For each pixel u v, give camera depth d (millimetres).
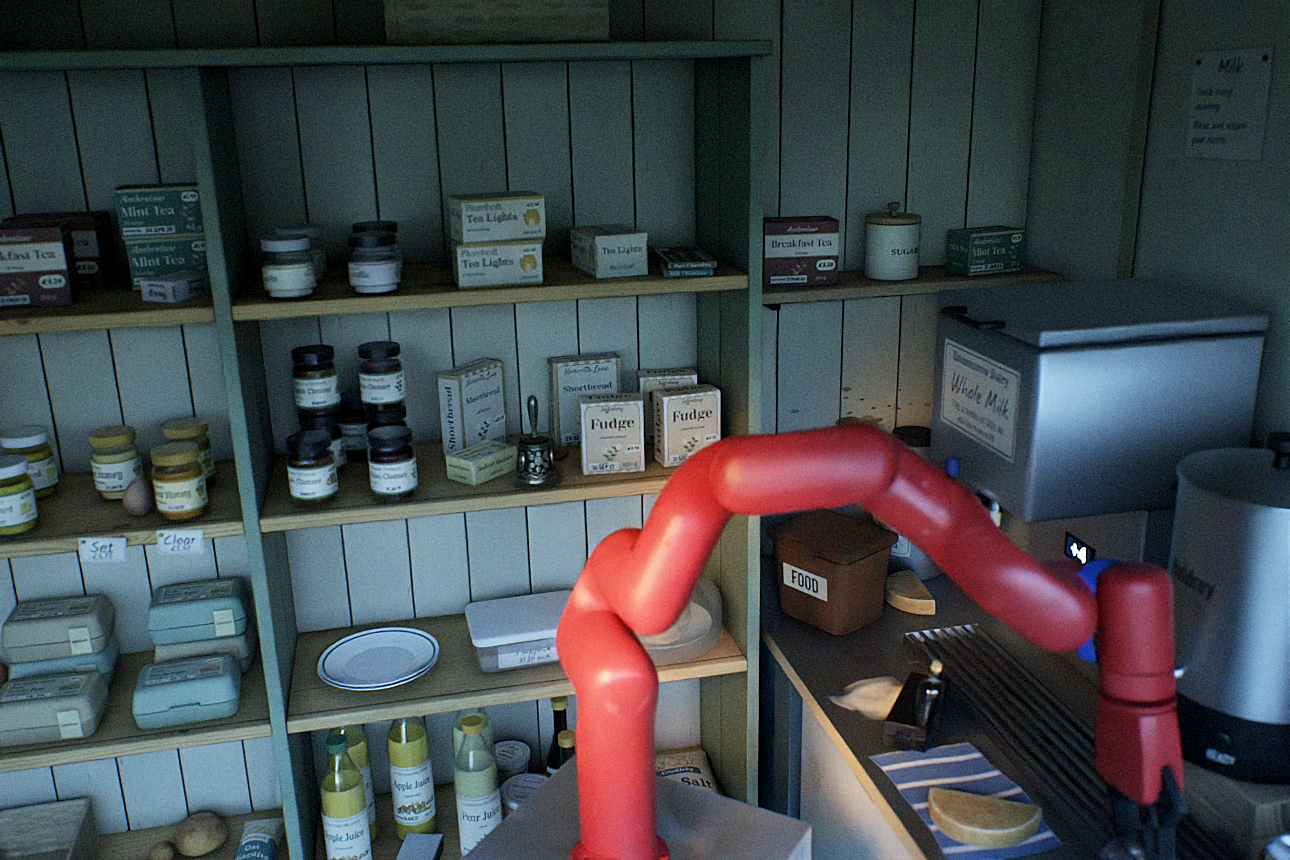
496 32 1610
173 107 1801
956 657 1838
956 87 2088
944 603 2070
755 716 2005
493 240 1695
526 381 2060
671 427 1878
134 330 1883
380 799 2210
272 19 1800
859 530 1987
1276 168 1573
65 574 1971
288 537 2042
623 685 1310
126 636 2027
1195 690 1391
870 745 1644
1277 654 1321
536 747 2280
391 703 1855
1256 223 1618
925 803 1511
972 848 1423
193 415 1944
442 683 1912
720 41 1647
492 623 1963
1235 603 1329
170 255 1751
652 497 2181
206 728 1794
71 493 1830
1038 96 2123
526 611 2004
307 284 1650
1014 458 1590
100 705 1801
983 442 1670
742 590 1960
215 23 1784
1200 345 1559
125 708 1856
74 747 1751
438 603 2144
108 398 1905
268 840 2019
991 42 2079
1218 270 1701
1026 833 1421
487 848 1478
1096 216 1982
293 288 1638
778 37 1988
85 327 1576
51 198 1799
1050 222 2121
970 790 1537
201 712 1802
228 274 1617
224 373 1632
